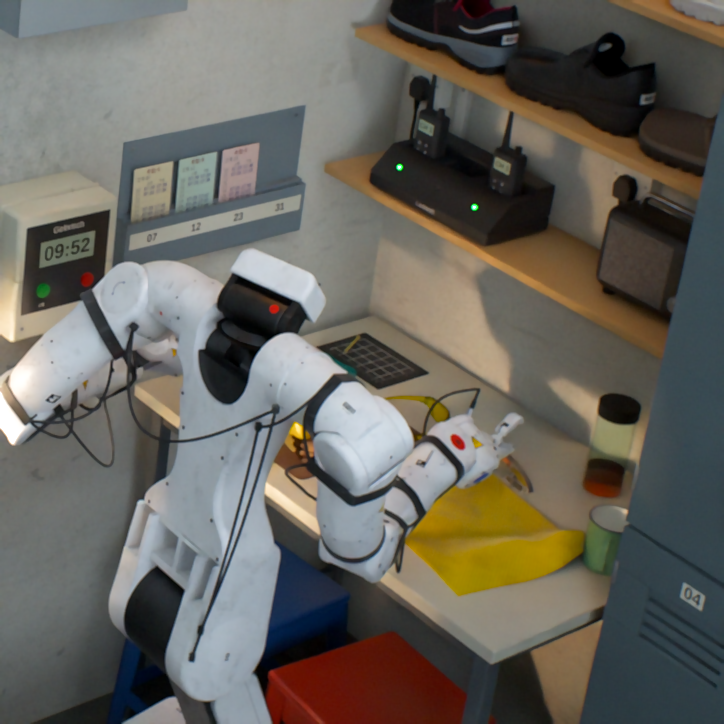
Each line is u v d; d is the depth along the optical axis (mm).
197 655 2942
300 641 3685
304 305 2825
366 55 3817
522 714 3975
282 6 3642
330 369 2743
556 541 3312
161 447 3791
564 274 3456
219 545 2896
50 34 3366
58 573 3906
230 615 2946
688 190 3160
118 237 3624
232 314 2864
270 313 2827
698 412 2925
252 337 2840
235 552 2900
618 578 3118
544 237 3586
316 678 3485
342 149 3883
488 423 3718
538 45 3604
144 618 3012
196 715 3149
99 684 4110
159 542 3031
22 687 3980
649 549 3054
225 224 3737
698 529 2967
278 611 3652
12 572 3832
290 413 2764
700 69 3323
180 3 3380
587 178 3569
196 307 2913
